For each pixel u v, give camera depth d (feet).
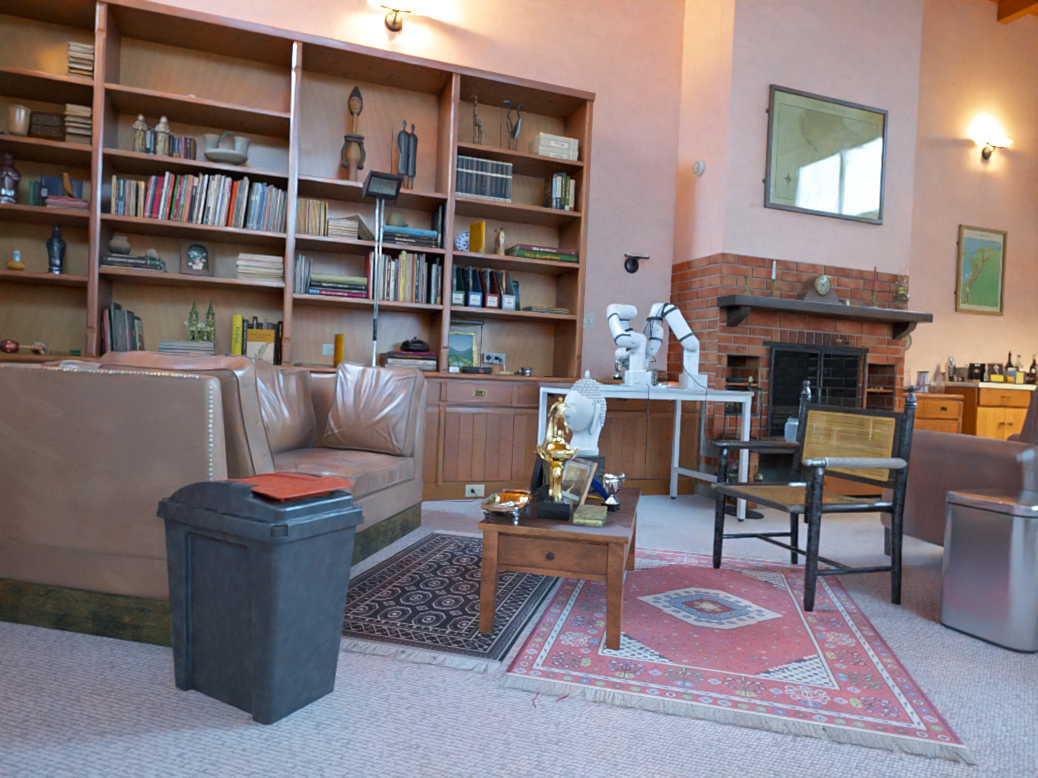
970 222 20.155
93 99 11.863
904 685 5.790
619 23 15.976
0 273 10.907
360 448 10.314
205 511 4.872
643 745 4.688
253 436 6.449
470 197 13.779
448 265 13.402
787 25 15.257
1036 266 21.207
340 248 13.343
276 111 12.257
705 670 5.915
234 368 6.166
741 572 9.062
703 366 15.308
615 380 14.516
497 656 6.016
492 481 13.713
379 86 14.093
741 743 4.771
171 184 11.788
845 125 15.879
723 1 15.127
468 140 14.782
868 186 16.178
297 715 4.885
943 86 19.607
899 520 7.968
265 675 4.692
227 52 12.927
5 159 11.214
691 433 15.279
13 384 6.163
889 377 16.875
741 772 4.414
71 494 6.081
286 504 4.717
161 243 12.800
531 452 13.957
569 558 6.377
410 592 7.648
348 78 13.850
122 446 5.939
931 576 9.348
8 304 12.002
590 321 15.914
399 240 13.160
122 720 4.714
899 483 7.983
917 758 4.676
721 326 14.881
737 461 14.121
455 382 13.353
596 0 15.754
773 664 6.107
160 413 5.842
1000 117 20.450
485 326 15.049
